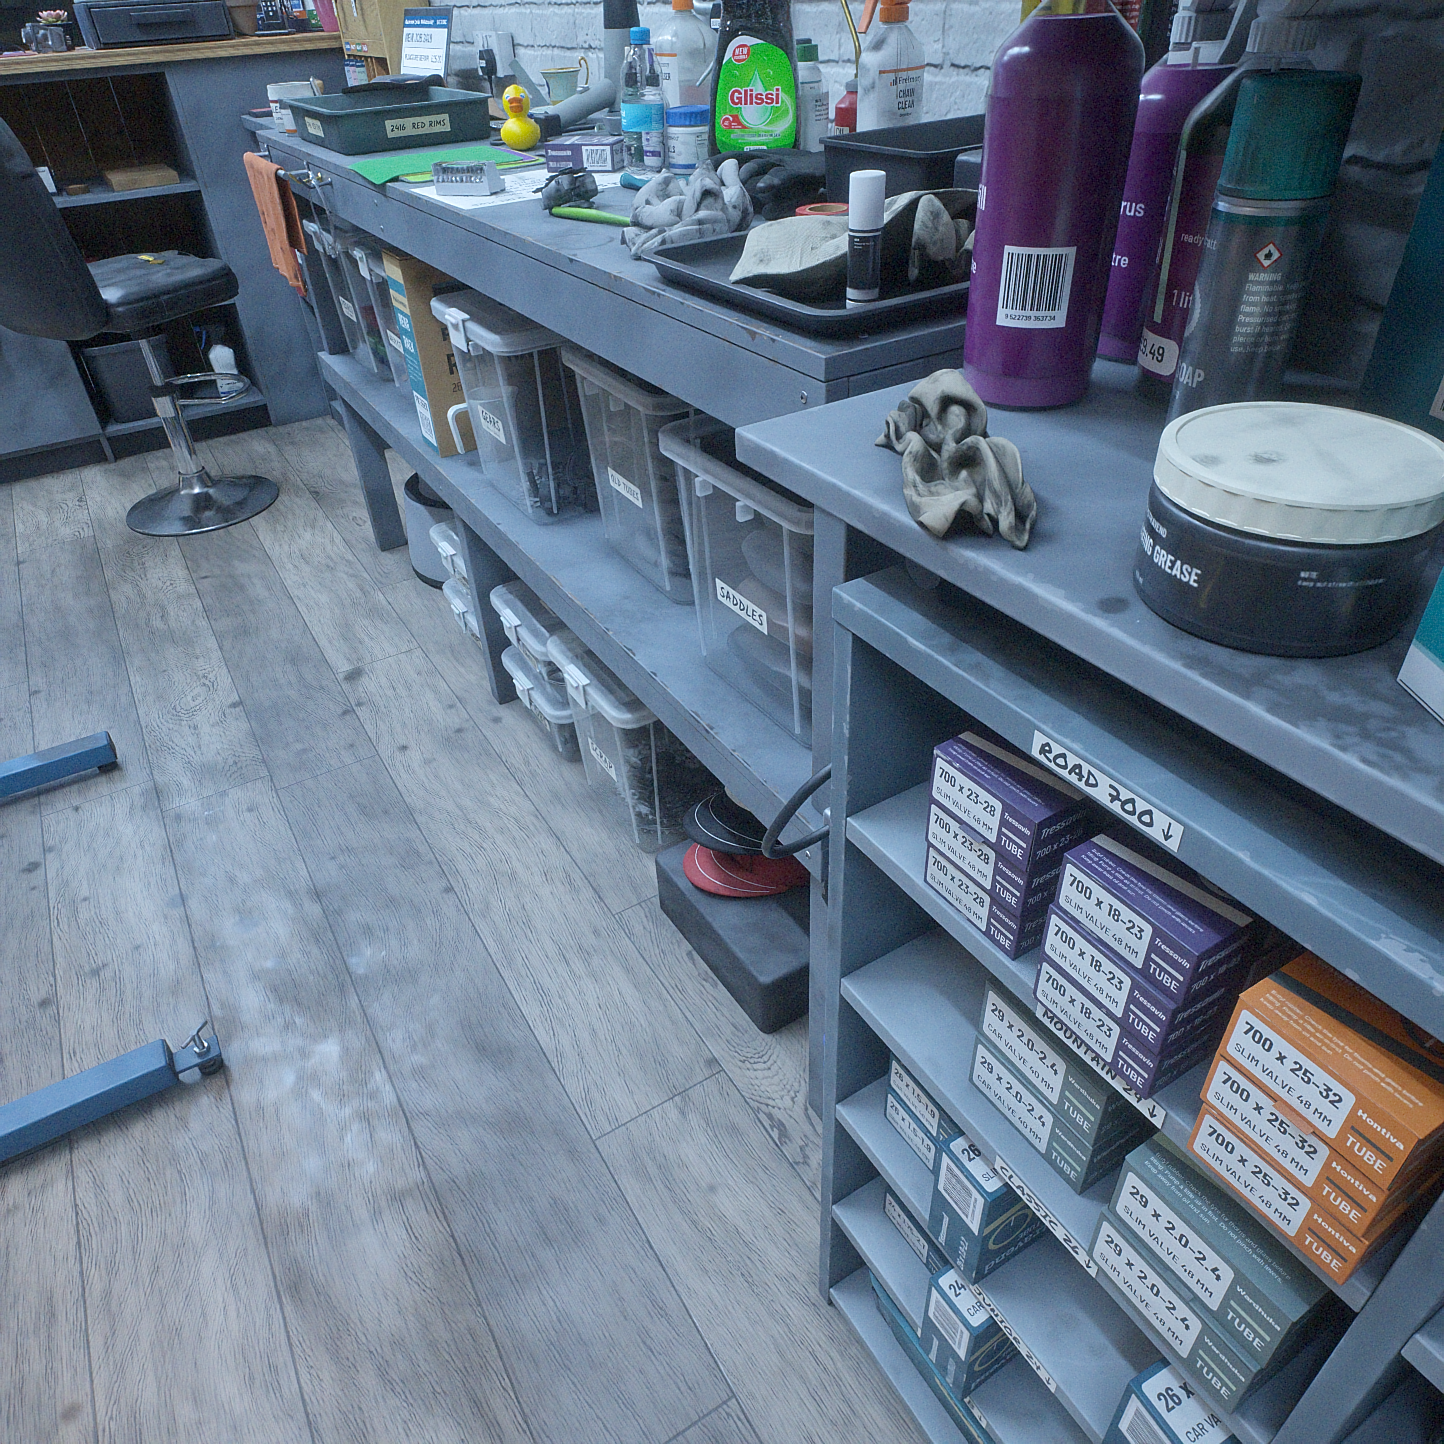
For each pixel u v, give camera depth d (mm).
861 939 783
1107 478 559
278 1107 1341
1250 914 469
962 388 574
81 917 1640
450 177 1321
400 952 1547
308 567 2606
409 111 1728
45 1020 1476
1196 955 452
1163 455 424
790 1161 1245
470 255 1259
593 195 1206
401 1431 1032
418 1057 1393
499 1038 1412
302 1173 1264
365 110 1688
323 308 2310
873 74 1167
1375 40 592
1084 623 447
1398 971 370
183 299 2528
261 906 1640
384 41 2683
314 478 3085
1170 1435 580
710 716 1142
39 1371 1095
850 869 730
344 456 3220
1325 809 434
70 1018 1477
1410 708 381
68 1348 1112
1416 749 362
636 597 1370
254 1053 1412
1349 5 597
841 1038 841
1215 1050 533
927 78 1345
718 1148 1263
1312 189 455
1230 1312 523
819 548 840
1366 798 360
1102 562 483
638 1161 1255
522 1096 1336
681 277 871
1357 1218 418
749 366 798
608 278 954
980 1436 879
